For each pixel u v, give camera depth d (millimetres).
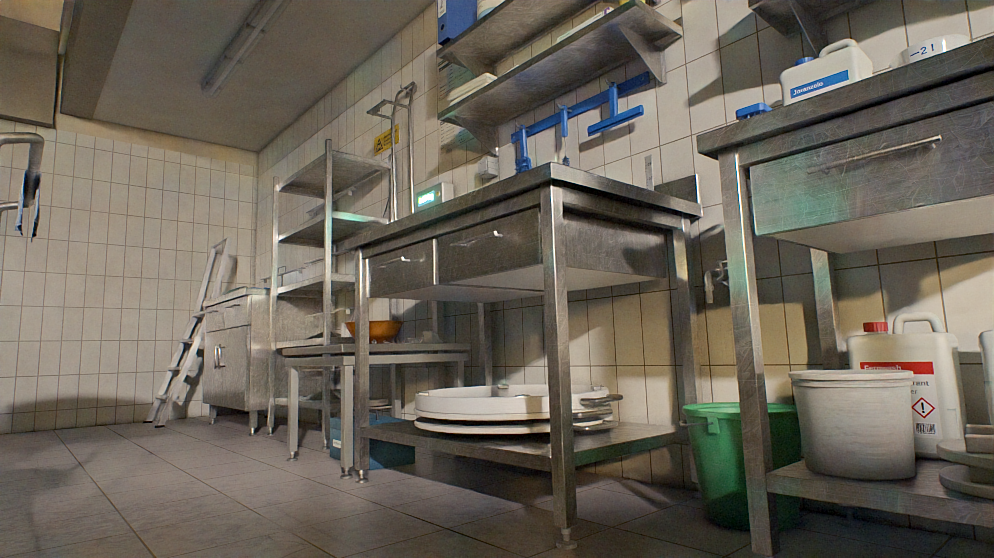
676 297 1860
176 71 3760
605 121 2047
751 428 1117
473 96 2326
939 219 1057
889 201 980
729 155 1189
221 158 5043
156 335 4549
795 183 1101
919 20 1399
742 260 1153
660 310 1903
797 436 1389
